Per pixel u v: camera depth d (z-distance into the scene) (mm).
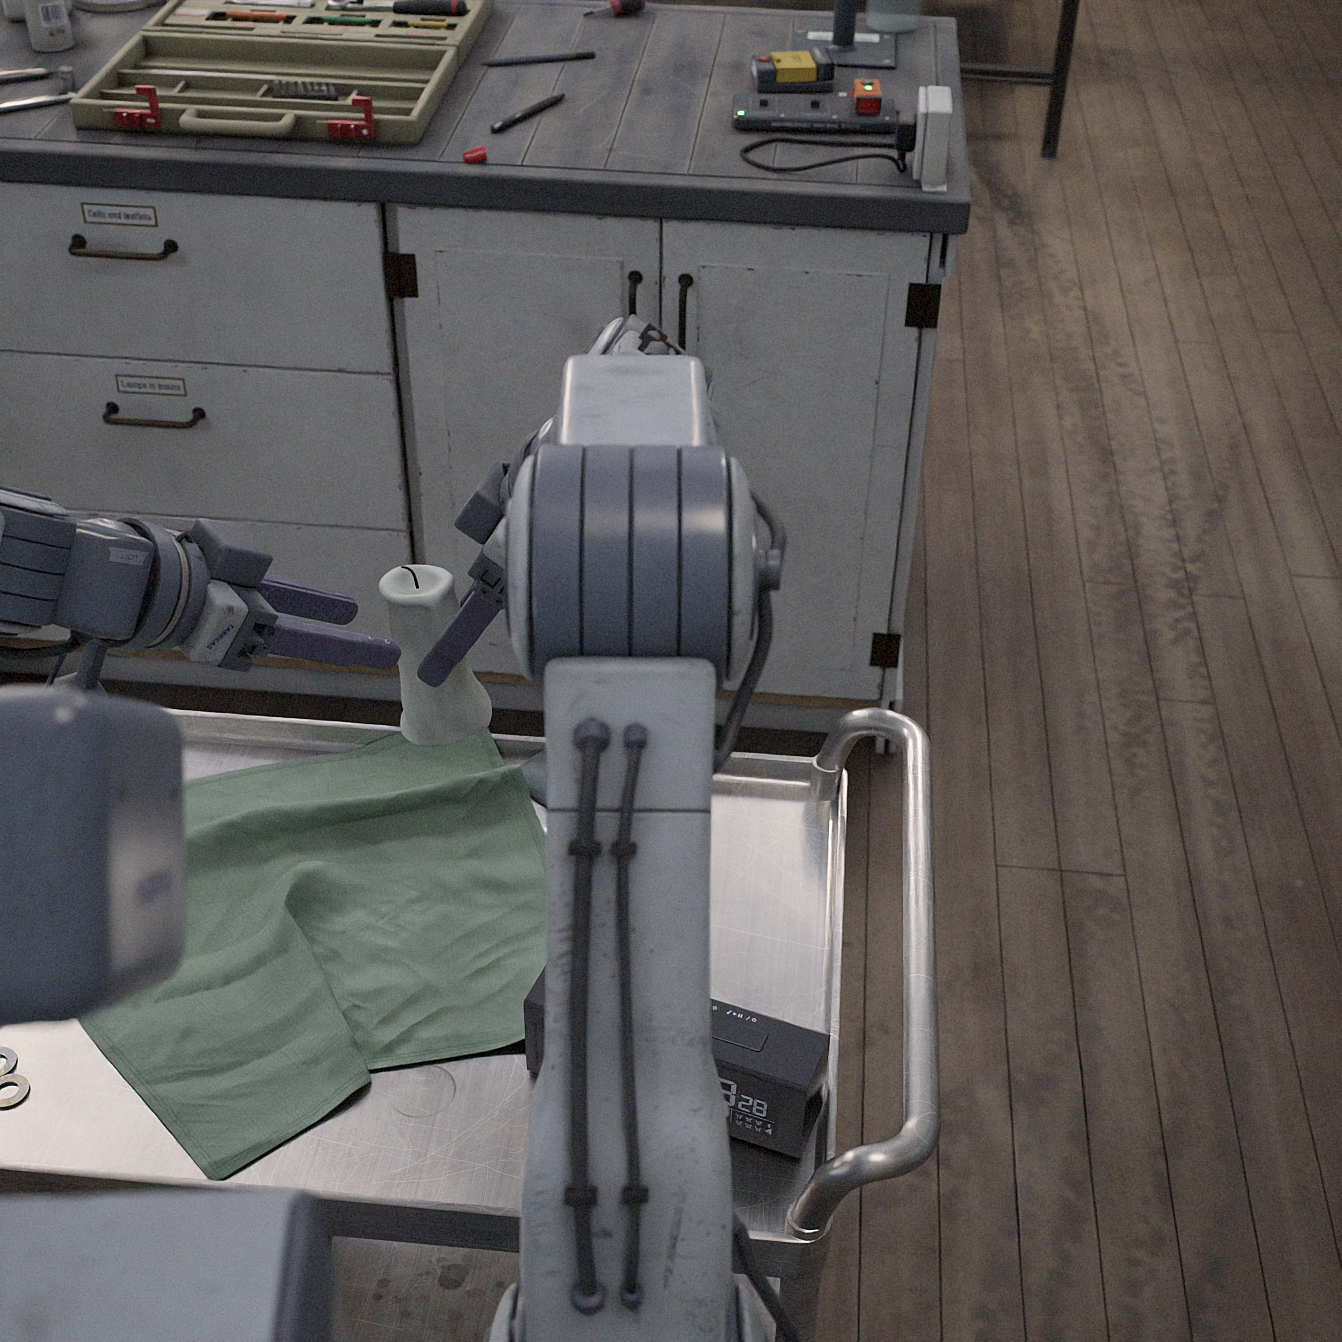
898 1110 2153
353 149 2212
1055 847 2522
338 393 2379
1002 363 3662
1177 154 4572
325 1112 1156
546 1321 646
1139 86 4961
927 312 2225
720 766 673
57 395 2424
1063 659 2870
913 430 2341
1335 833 2555
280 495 2488
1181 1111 2159
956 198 2123
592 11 2622
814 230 2176
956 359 3672
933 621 2947
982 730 2725
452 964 1261
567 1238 638
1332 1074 2208
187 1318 326
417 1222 1088
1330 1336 1924
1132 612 2976
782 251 2196
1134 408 3523
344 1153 1134
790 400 2316
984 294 3913
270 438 2432
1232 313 3860
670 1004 644
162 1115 1153
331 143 2226
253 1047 1198
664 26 2600
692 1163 637
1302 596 3021
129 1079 1175
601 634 633
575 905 636
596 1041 644
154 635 931
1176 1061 2220
